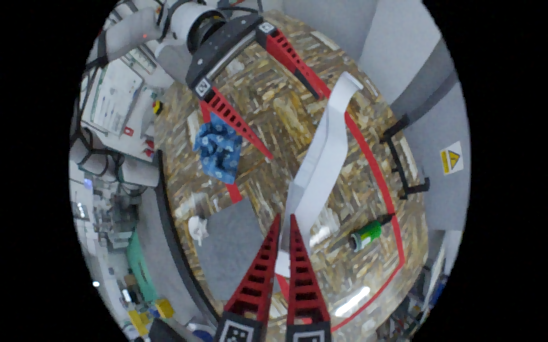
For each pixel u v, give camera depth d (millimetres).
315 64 413
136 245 1624
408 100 412
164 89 1081
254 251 336
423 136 270
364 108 346
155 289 1273
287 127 386
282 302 286
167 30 101
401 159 281
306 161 166
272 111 405
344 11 493
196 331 779
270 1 924
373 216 283
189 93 526
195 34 90
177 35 95
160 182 428
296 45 451
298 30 475
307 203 112
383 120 322
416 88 284
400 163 258
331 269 282
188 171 433
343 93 121
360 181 313
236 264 337
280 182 361
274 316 276
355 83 87
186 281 322
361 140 332
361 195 305
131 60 396
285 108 399
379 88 536
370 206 292
